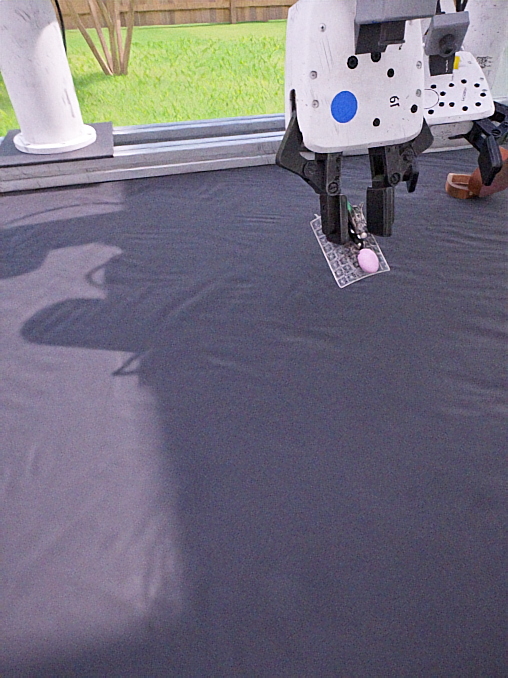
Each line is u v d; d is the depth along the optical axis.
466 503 0.294
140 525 0.285
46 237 0.574
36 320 0.445
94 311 0.455
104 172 0.699
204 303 0.463
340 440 0.332
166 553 0.272
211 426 0.344
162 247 0.551
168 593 0.255
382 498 0.297
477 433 0.336
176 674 0.226
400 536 0.278
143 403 0.362
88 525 0.286
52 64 0.624
